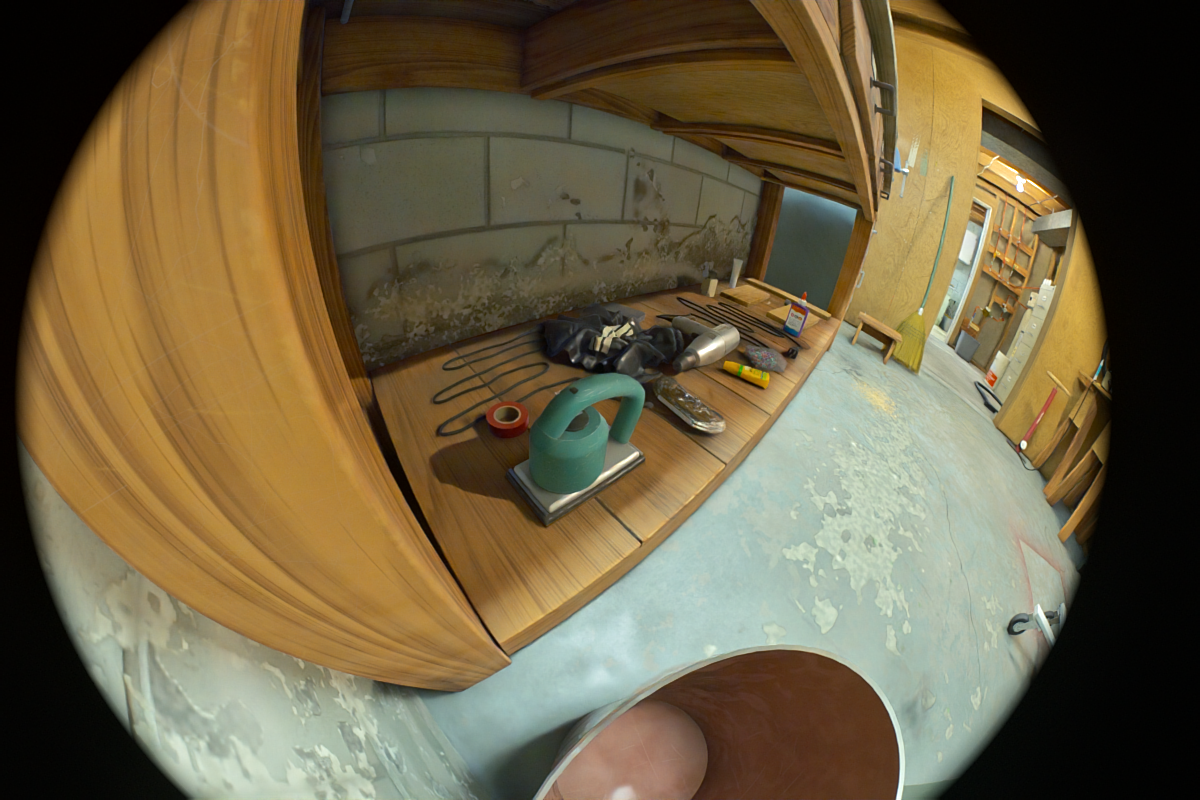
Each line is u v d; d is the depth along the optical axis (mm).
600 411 509
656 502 373
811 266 1304
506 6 234
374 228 455
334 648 91
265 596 59
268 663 91
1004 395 1019
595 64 282
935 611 264
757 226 1252
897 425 768
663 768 206
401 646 126
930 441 697
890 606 319
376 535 79
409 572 97
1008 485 436
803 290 1398
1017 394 588
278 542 57
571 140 575
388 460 611
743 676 168
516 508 360
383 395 516
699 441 461
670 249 984
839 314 1086
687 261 1083
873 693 83
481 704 284
